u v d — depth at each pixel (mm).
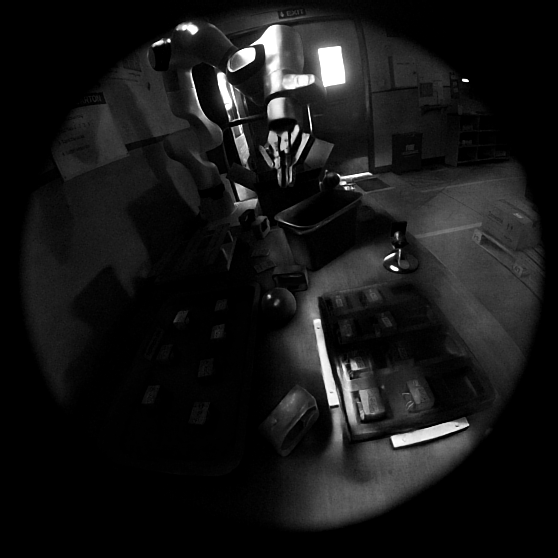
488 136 3095
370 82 2867
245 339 447
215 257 635
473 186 2590
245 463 276
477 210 2126
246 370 357
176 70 687
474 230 1710
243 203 1159
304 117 3253
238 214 1038
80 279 482
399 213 2400
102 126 595
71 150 479
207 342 461
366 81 2900
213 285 626
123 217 665
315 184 784
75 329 444
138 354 430
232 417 329
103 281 550
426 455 236
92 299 506
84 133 523
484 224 1627
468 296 409
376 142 3338
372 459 250
